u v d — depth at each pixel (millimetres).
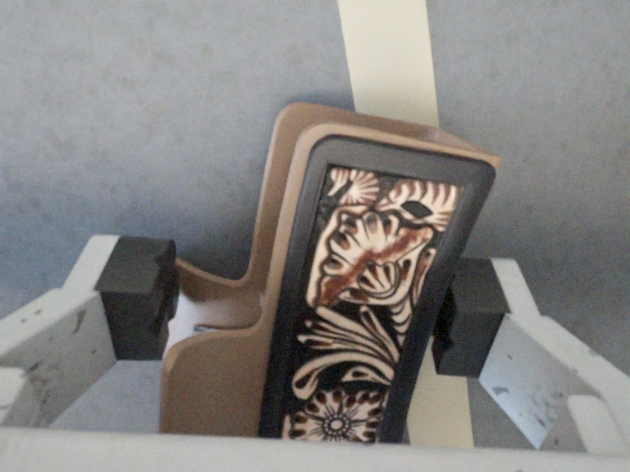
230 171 110
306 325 90
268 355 92
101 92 102
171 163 108
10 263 112
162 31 99
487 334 94
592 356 83
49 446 57
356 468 57
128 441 58
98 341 91
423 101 109
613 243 126
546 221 122
